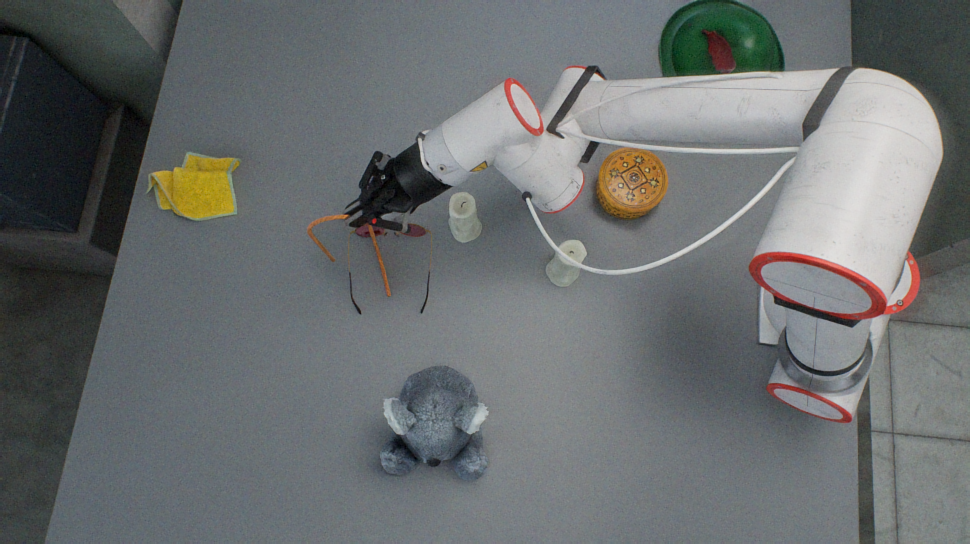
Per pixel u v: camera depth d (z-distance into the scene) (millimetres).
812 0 1293
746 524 1065
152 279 1150
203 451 1083
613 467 1084
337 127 1220
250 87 1238
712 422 1102
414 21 1274
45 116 1394
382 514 1063
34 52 1344
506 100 787
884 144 568
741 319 1143
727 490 1077
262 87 1238
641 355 1127
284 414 1099
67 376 1855
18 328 1885
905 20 1767
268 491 1070
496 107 794
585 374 1119
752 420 1103
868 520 1786
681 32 1247
